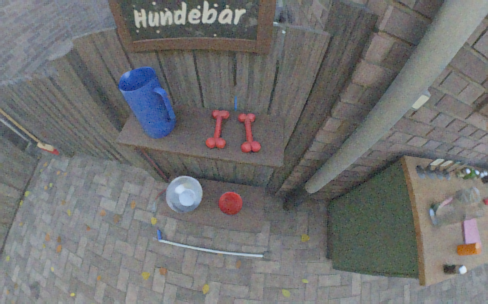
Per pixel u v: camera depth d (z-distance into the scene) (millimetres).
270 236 1237
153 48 415
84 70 494
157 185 1425
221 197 1044
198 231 1243
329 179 732
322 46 376
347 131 597
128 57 475
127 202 1325
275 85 518
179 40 393
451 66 268
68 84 499
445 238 389
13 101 749
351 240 892
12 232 924
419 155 641
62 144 1365
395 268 491
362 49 350
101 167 1480
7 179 977
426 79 245
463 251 321
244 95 565
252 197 1102
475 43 186
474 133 411
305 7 913
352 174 898
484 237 344
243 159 529
